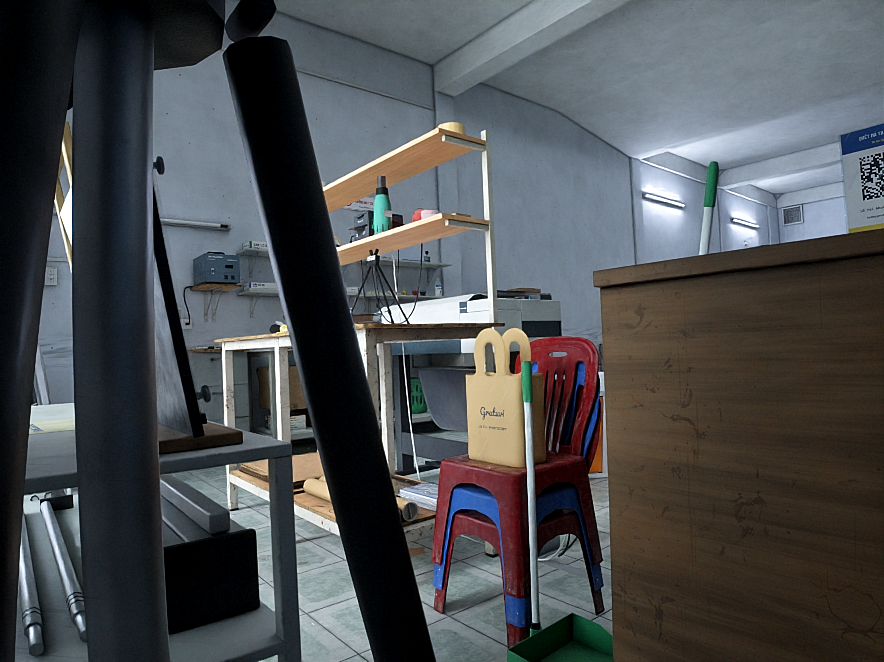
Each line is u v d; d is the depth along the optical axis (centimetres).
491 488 146.7
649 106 691.5
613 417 101.2
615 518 101.0
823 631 74.4
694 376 89.3
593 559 155.0
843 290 72.8
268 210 19.6
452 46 557.9
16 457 9.5
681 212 924.7
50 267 368.5
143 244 16.6
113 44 16.0
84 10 15.9
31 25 10.6
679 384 91.3
